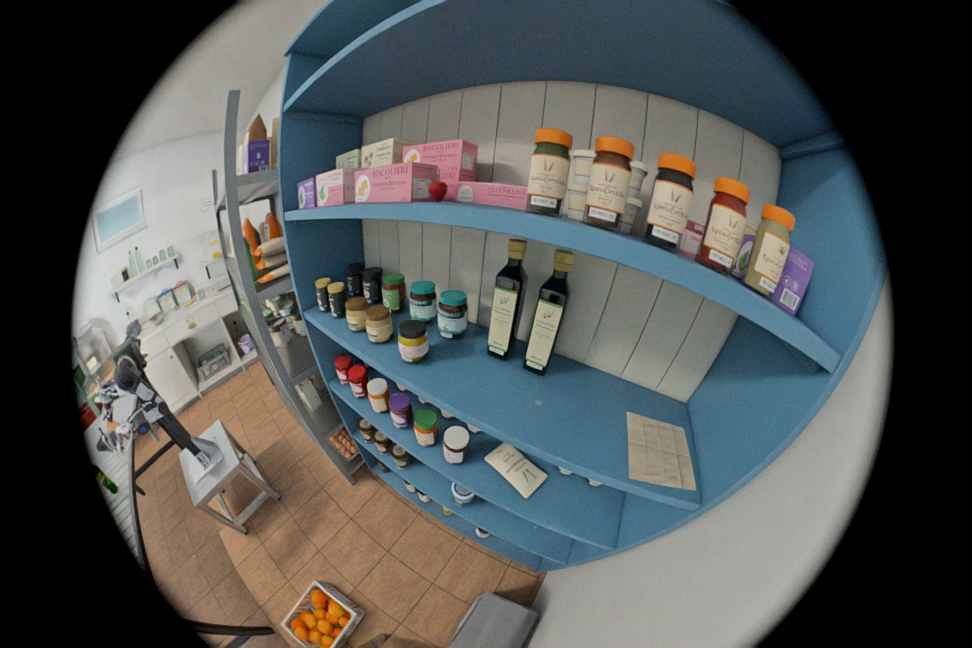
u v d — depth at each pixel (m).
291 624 0.299
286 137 0.349
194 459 0.535
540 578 0.810
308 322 0.659
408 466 0.896
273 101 0.687
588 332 0.509
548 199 0.216
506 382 0.471
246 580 0.393
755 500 0.144
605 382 0.492
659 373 0.453
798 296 0.113
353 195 0.385
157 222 0.613
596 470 0.310
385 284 0.610
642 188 0.321
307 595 0.470
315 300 0.660
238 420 1.261
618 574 0.364
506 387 0.459
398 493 1.195
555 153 0.189
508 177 0.437
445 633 0.536
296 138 0.375
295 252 0.538
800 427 0.099
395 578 0.757
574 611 0.384
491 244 0.532
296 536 0.777
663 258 0.158
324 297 0.608
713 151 0.208
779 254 0.102
